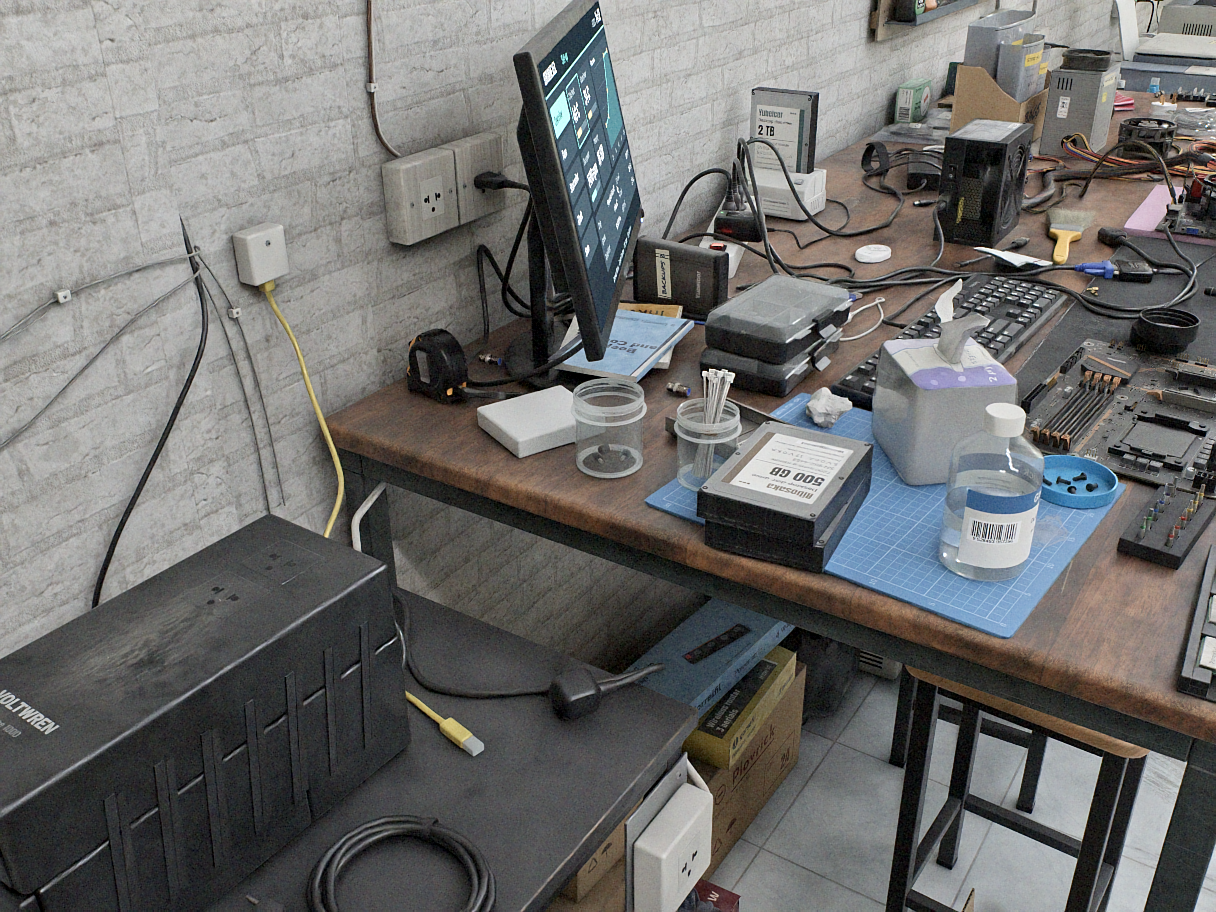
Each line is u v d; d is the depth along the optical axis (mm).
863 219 1787
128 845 717
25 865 659
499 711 972
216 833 776
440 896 802
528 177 1063
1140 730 829
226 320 1083
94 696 722
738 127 1847
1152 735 826
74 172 855
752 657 1849
